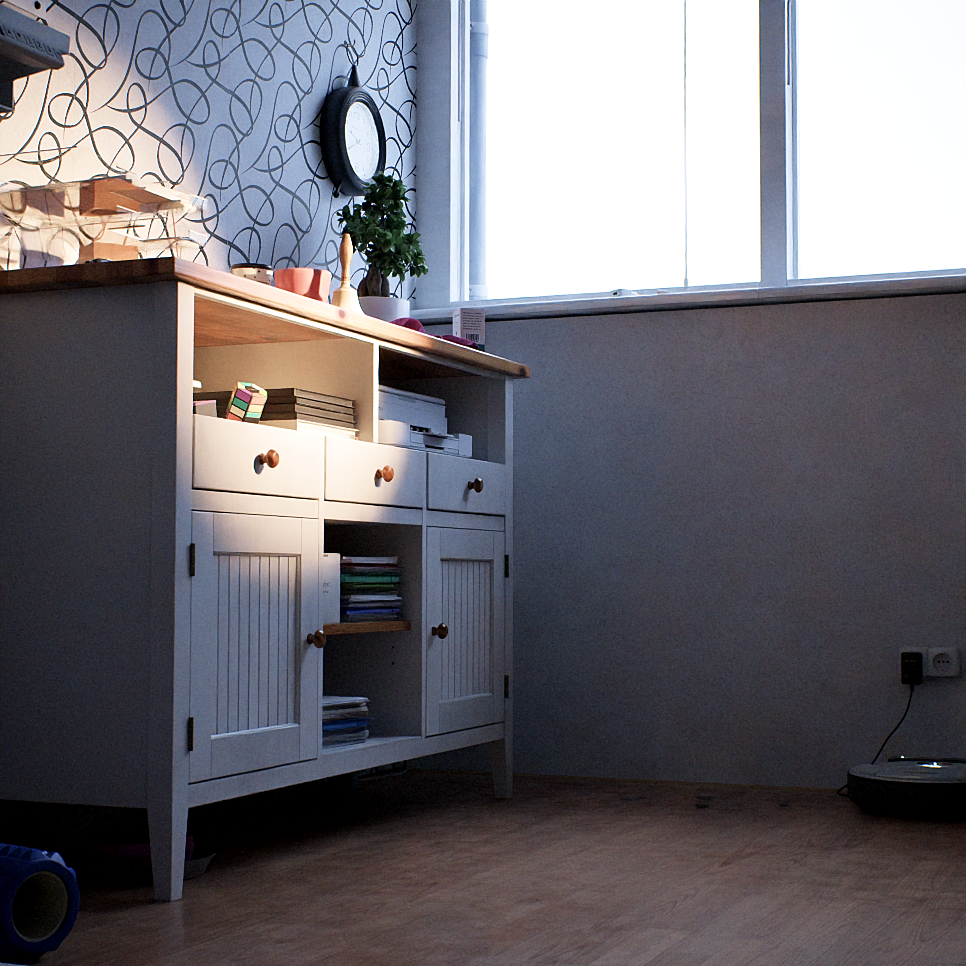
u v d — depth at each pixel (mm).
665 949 2250
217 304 2859
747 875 2814
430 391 3900
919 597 3877
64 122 3105
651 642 4116
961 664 3834
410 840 3182
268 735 2846
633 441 4158
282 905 2547
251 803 3652
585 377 4214
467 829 3323
